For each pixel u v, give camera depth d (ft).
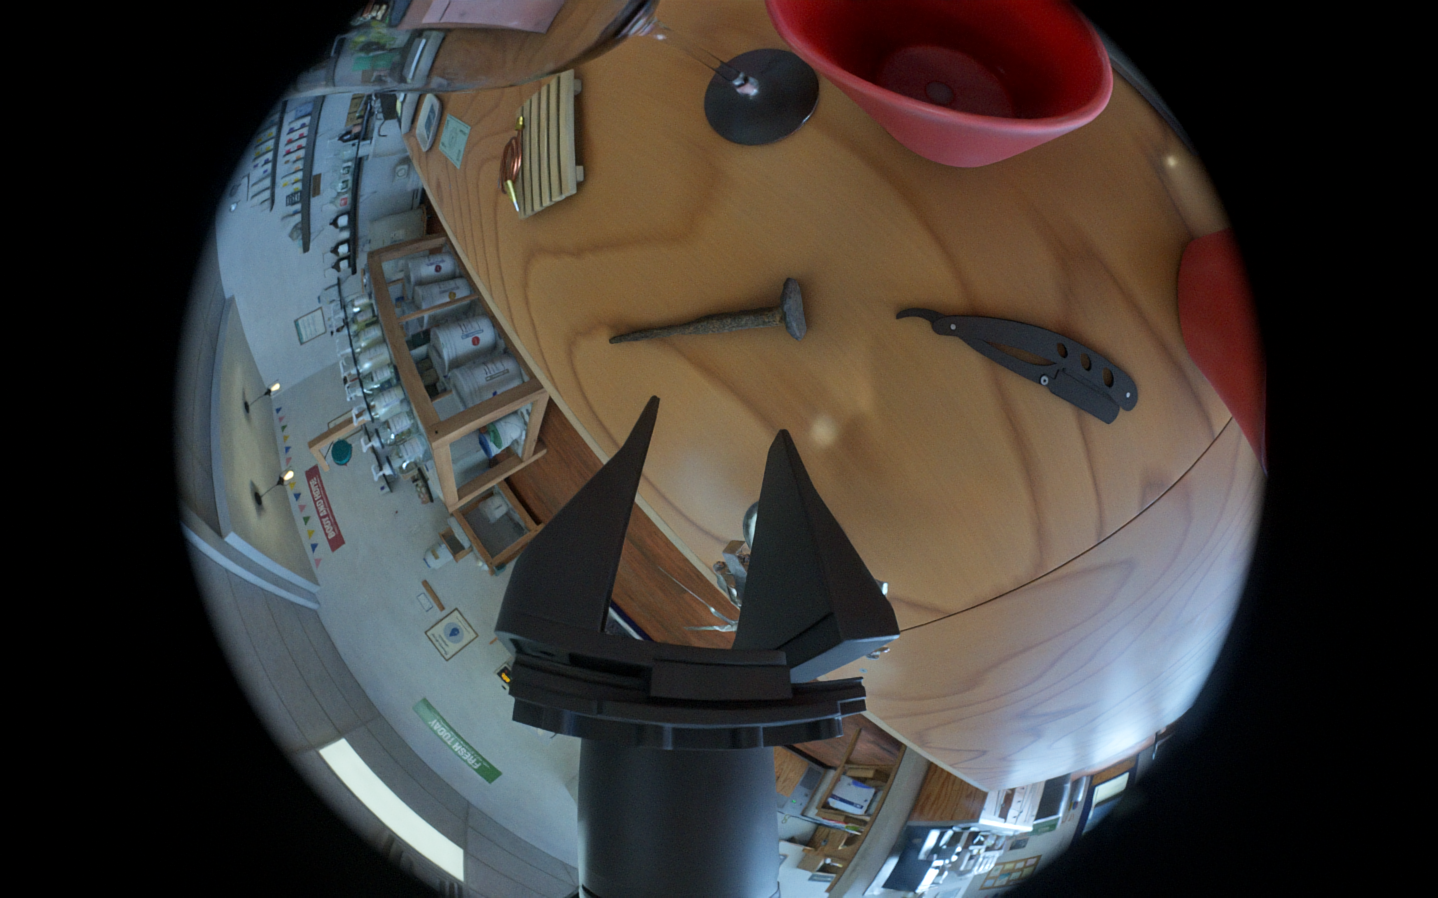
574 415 1.126
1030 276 0.368
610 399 0.986
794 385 0.679
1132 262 0.225
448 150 0.998
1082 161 0.210
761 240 0.588
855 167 0.446
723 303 0.684
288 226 3.121
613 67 0.524
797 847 7.417
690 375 0.801
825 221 0.516
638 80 0.523
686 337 0.764
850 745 6.626
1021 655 0.587
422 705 5.695
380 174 5.571
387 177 5.940
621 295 0.810
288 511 5.025
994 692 0.675
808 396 0.673
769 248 0.588
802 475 0.366
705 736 0.186
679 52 0.451
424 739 4.877
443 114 0.935
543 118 0.626
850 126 0.412
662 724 0.166
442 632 7.788
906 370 0.552
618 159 0.647
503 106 0.731
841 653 0.253
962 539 0.602
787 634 0.296
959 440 0.543
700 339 0.747
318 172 3.023
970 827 2.192
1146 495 0.309
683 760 0.180
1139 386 0.287
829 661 0.270
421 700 5.790
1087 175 0.217
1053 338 0.372
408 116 1.074
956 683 0.746
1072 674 0.484
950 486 0.582
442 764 4.629
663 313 0.769
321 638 3.948
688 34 0.417
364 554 7.195
